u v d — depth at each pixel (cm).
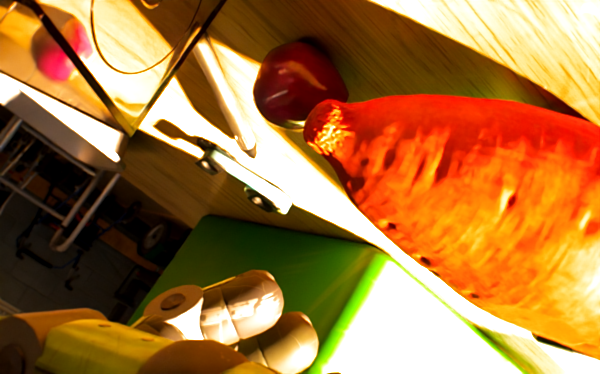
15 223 667.7
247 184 54.2
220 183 60.8
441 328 55.1
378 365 52.0
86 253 702.8
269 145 46.6
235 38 35.9
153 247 640.5
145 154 65.8
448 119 24.0
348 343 50.6
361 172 24.4
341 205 49.3
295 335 18.9
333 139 24.5
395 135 24.0
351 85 33.8
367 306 51.4
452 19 25.6
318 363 49.7
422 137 23.8
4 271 664.9
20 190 382.0
